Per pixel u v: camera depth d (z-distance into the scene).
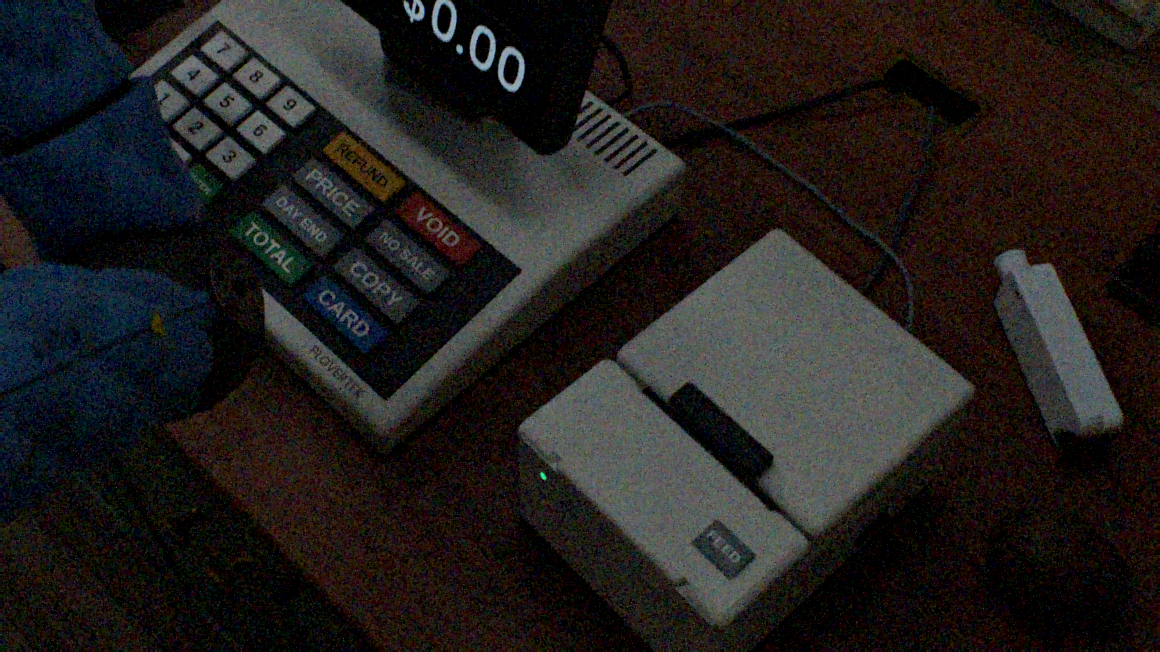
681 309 0.735
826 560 0.717
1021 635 0.767
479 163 0.868
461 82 0.801
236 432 0.822
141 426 0.552
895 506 0.762
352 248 0.844
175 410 0.596
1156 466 0.827
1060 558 0.730
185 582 1.550
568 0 0.721
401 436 0.808
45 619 1.708
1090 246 0.916
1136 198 0.939
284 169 0.874
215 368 0.606
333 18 0.933
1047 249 0.914
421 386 0.801
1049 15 2.334
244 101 0.894
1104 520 0.807
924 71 0.997
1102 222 0.927
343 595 0.768
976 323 0.880
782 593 0.688
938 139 0.963
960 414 0.721
